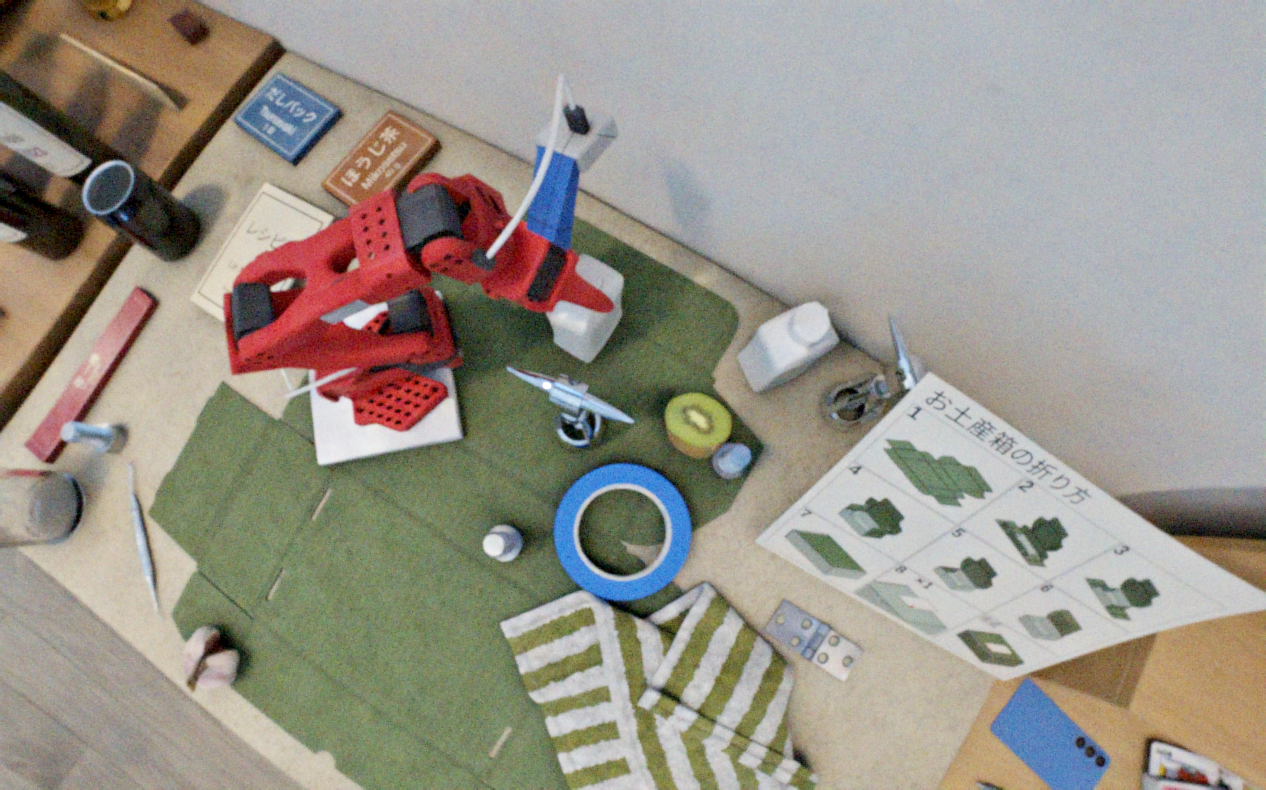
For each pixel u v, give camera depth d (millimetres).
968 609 450
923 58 264
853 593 506
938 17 238
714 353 572
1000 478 354
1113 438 441
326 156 612
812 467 556
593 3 355
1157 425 389
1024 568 392
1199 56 190
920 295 451
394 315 426
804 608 530
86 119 602
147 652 503
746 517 546
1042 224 309
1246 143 205
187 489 535
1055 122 247
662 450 554
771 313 584
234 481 538
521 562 531
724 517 546
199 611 511
